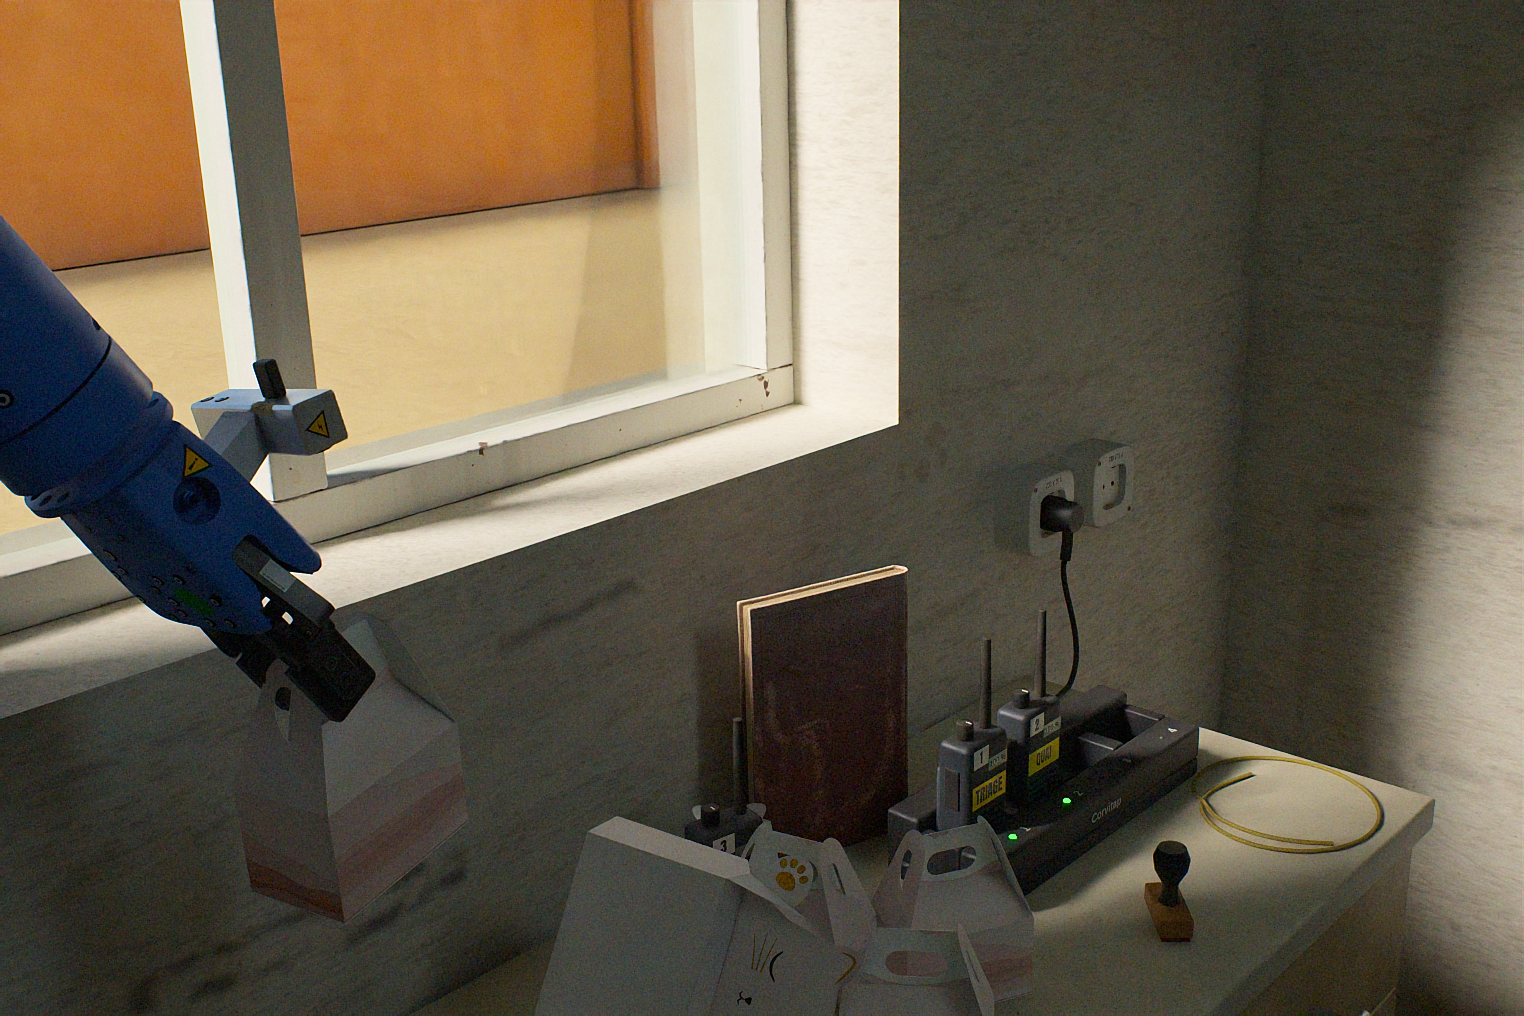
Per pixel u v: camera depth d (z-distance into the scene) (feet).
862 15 4.676
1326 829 4.628
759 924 3.486
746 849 3.828
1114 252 5.699
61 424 2.197
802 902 3.819
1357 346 6.285
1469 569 6.198
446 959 4.002
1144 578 6.328
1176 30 5.724
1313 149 6.215
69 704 3.149
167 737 3.319
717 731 4.601
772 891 3.485
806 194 4.983
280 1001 3.655
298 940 3.660
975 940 3.803
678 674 4.433
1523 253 5.789
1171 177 5.893
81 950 3.267
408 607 3.710
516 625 3.964
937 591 5.285
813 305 5.073
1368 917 4.654
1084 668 6.110
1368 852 4.501
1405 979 6.804
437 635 3.788
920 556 5.177
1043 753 4.497
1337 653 6.655
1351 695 6.658
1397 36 5.903
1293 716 6.863
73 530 2.448
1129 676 6.391
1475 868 6.473
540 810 4.144
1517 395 5.921
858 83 4.745
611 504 4.242
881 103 4.706
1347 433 6.398
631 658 4.285
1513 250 5.809
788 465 4.609
